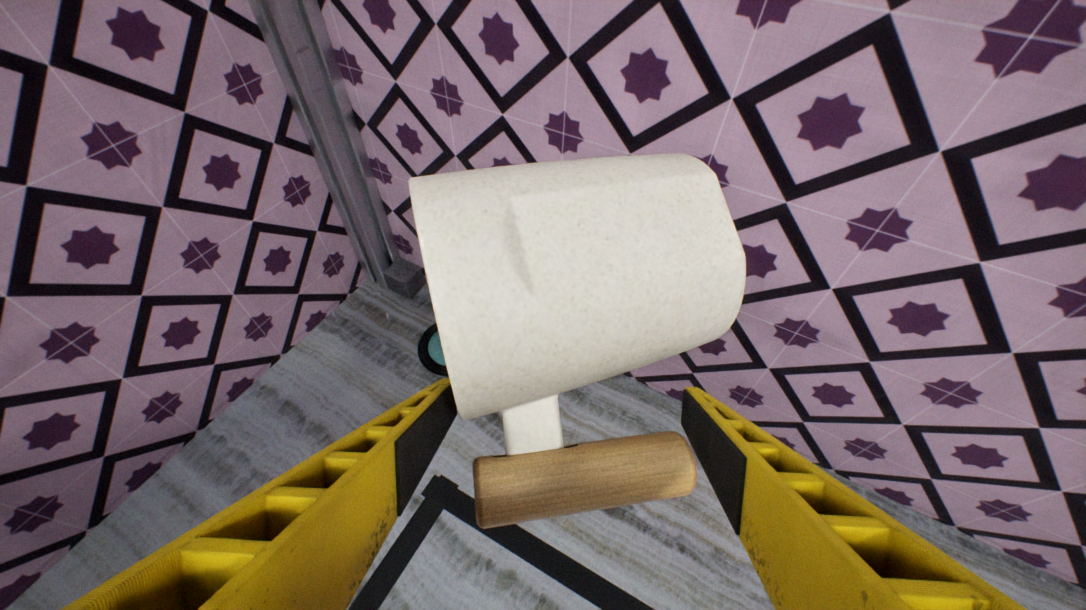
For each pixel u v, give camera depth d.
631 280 0.132
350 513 0.087
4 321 0.323
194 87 0.370
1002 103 0.223
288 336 0.563
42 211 0.318
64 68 0.300
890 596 0.059
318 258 0.557
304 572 0.072
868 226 0.294
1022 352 0.301
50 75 0.295
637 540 0.442
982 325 0.302
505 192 0.132
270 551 0.065
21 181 0.303
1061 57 0.203
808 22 0.238
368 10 0.373
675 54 0.281
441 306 0.118
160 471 0.475
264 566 0.063
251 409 0.522
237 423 0.511
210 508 0.453
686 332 0.149
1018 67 0.212
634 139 0.334
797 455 0.102
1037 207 0.244
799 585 0.079
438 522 0.449
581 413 0.527
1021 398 0.324
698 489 0.475
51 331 0.349
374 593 0.410
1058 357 0.292
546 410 0.154
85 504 0.423
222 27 0.371
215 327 0.470
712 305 0.146
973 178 0.249
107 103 0.326
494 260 0.122
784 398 0.447
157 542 0.433
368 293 0.636
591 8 0.286
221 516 0.074
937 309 0.310
